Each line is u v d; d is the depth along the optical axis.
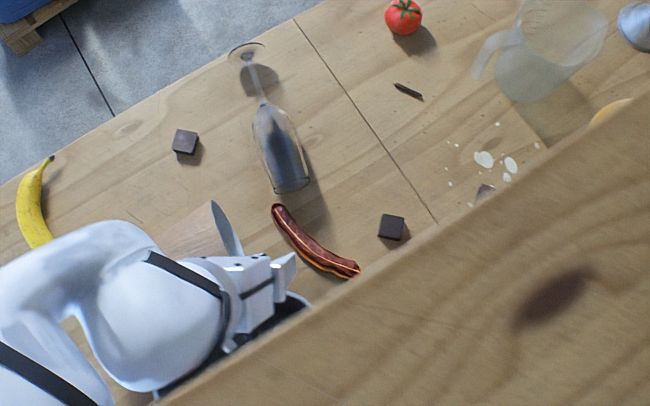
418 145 0.811
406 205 0.789
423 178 0.799
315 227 0.778
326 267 0.761
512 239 0.186
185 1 1.861
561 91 0.840
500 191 0.190
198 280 0.391
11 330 0.292
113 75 1.787
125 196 0.783
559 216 0.189
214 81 0.830
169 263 0.379
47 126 1.739
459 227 0.187
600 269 0.184
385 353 0.176
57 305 0.345
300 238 0.759
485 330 0.179
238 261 0.483
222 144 0.805
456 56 0.849
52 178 0.787
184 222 0.694
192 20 1.843
